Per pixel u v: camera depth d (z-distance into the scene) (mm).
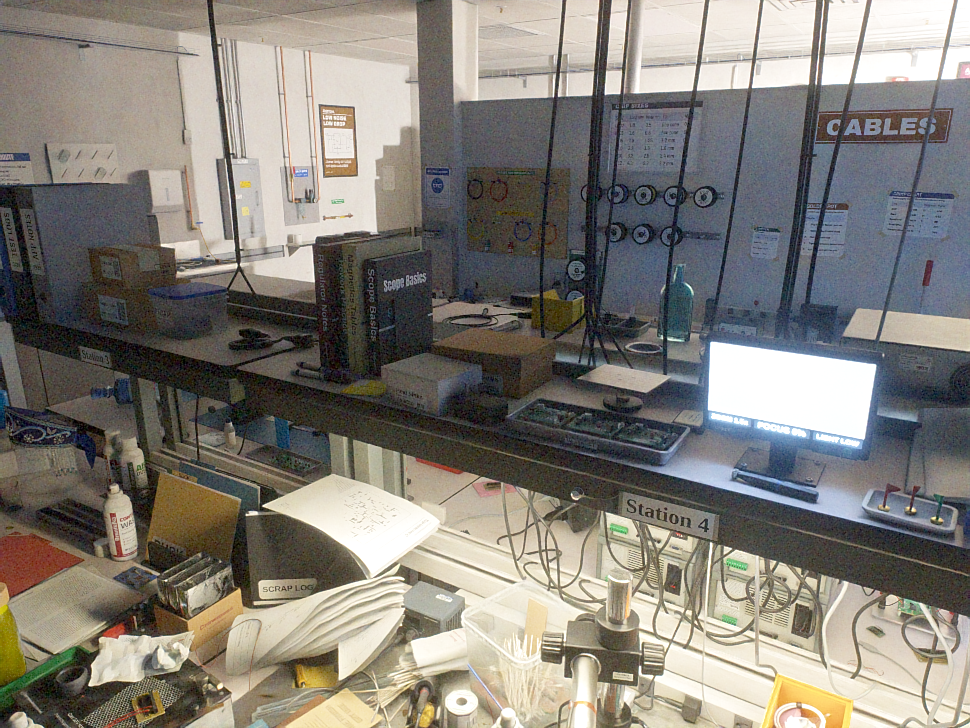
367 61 7688
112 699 1220
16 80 4907
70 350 1713
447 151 4844
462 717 1229
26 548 1833
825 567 836
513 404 1160
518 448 1026
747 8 4907
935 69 5584
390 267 1275
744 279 4064
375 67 7804
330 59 7246
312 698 1321
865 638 1499
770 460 936
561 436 1001
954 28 5457
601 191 4364
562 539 1882
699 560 1594
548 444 1002
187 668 1293
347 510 1534
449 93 4721
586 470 972
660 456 928
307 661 1433
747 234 3993
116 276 1602
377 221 8239
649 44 6568
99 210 1749
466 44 4733
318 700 1311
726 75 6425
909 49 5534
